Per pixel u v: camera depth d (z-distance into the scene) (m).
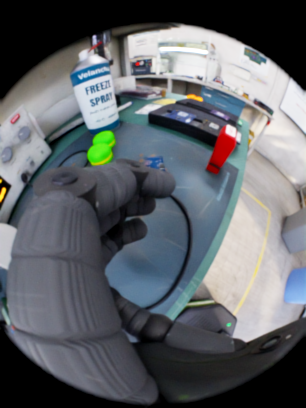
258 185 1.082
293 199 1.042
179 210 0.127
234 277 0.745
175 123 0.172
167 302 0.093
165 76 0.784
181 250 0.112
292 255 0.742
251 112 0.915
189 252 0.107
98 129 0.163
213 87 0.676
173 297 0.095
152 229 0.120
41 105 0.138
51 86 0.105
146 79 1.107
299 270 0.534
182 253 0.111
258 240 0.847
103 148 0.135
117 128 0.185
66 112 0.228
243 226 0.901
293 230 0.657
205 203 0.131
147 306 0.092
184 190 0.136
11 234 0.079
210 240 0.115
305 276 0.376
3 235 0.060
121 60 0.182
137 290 0.098
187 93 1.261
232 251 0.825
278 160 1.155
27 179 0.128
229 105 0.787
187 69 0.770
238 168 0.157
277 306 0.537
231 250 0.829
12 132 0.054
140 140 0.173
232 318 0.429
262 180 1.118
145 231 0.073
